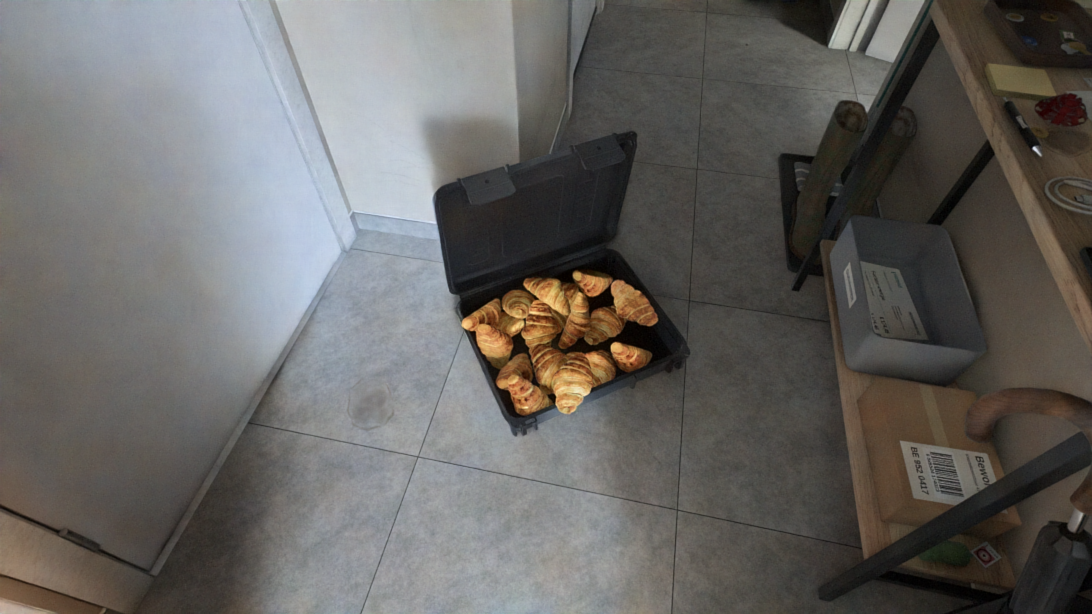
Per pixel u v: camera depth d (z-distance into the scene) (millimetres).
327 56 1357
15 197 807
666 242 1764
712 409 1401
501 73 1295
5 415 840
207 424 1268
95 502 1015
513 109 1361
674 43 2547
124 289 1003
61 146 858
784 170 1973
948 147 1418
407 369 1481
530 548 1200
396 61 1328
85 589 1010
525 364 1392
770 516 1237
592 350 1509
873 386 1106
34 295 853
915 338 1255
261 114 1283
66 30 840
